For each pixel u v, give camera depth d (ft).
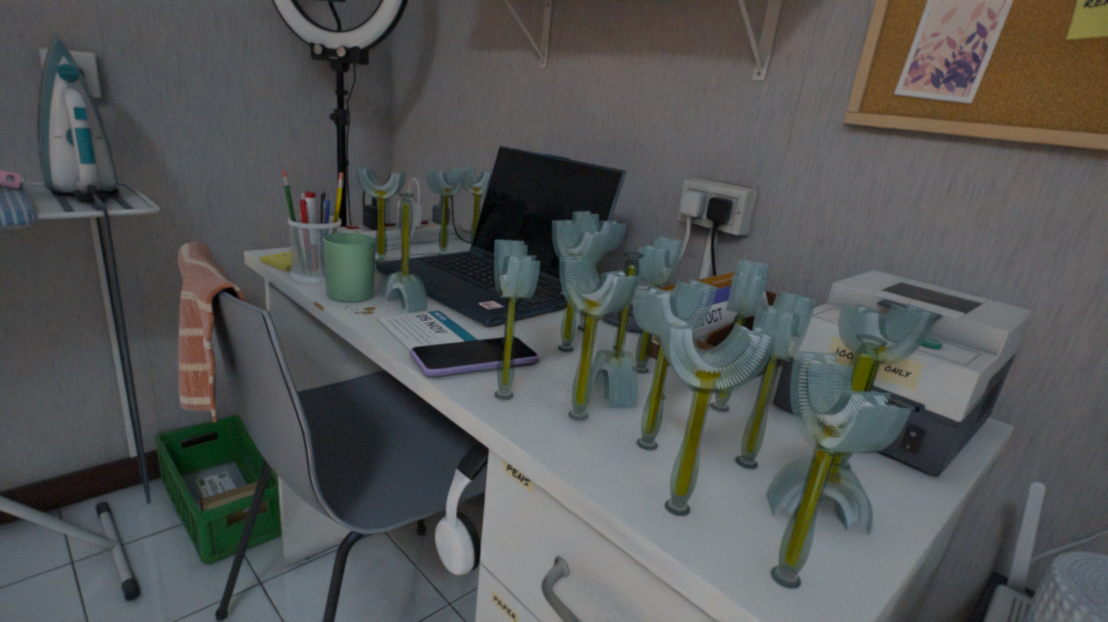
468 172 4.006
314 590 4.343
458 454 3.529
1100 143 2.144
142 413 5.090
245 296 5.355
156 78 4.401
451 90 4.967
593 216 2.833
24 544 4.473
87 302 4.563
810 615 1.384
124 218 4.549
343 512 2.906
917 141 2.602
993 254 2.474
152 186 4.604
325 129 5.353
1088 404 2.335
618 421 2.142
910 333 1.863
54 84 3.455
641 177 3.708
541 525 2.049
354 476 3.277
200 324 2.646
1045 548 2.517
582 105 3.957
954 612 2.820
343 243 3.090
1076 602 1.514
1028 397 2.471
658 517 1.661
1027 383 2.465
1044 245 2.350
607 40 3.718
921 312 1.832
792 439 2.145
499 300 3.081
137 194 3.880
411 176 5.647
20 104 3.952
